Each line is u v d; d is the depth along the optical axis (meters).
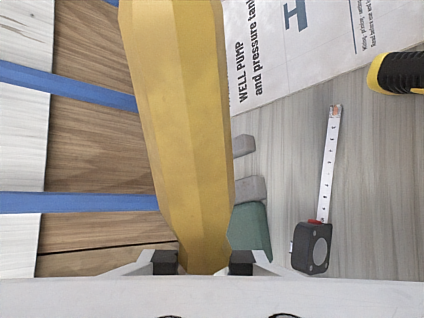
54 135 0.432
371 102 0.287
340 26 0.309
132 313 0.075
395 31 0.277
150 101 0.095
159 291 0.085
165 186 0.109
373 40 0.288
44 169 0.404
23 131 0.392
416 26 0.267
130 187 0.499
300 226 0.284
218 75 0.094
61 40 0.445
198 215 0.112
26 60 0.398
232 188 0.120
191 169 0.103
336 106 0.302
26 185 0.391
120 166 0.490
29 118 0.396
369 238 0.279
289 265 0.327
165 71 0.089
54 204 0.358
